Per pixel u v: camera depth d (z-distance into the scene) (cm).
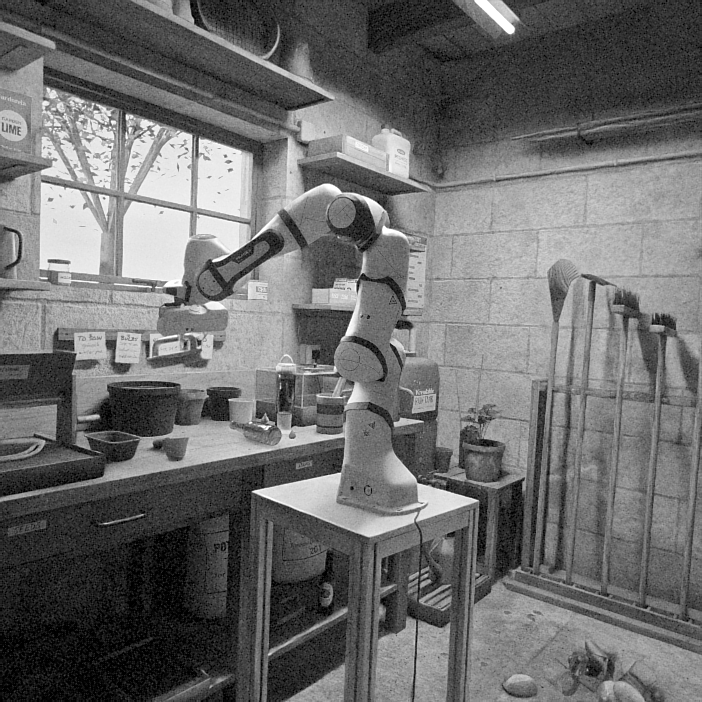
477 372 328.1
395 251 133.3
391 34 278.3
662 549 270.5
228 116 227.6
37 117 172.7
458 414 335.9
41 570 182.0
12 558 120.4
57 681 164.0
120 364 197.8
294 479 183.4
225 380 229.4
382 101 298.9
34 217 173.8
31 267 174.1
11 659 156.1
